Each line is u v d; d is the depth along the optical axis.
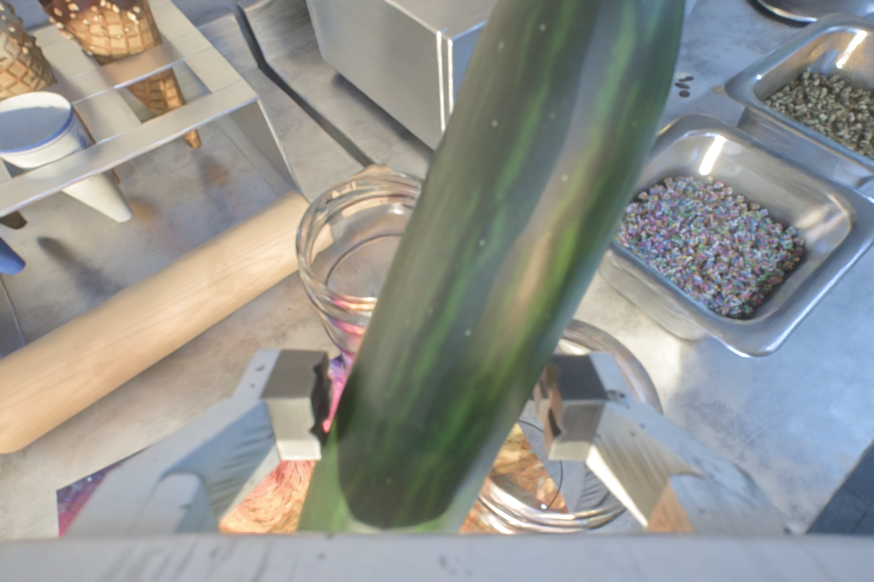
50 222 0.422
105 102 0.320
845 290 0.357
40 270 0.395
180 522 0.061
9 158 0.285
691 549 0.053
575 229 0.070
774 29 0.526
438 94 0.365
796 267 0.332
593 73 0.064
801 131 0.354
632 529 0.280
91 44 0.331
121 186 0.442
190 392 0.335
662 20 0.067
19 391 0.287
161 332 0.316
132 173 0.450
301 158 0.452
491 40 0.074
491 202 0.069
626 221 0.363
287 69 0.525
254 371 0.088
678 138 0.357
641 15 0.064
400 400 0.077
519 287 0.070
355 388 0.086
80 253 0.403
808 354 0.332
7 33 0.301
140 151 0.295
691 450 0.074
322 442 0.094
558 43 0.065
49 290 0.385
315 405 0.087
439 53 0.333
